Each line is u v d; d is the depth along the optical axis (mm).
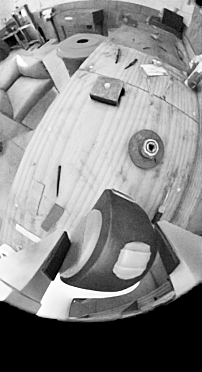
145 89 396
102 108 400
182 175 309
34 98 1088
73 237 57
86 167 365
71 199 348
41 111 1484
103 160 362
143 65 412
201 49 221
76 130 395
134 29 533
